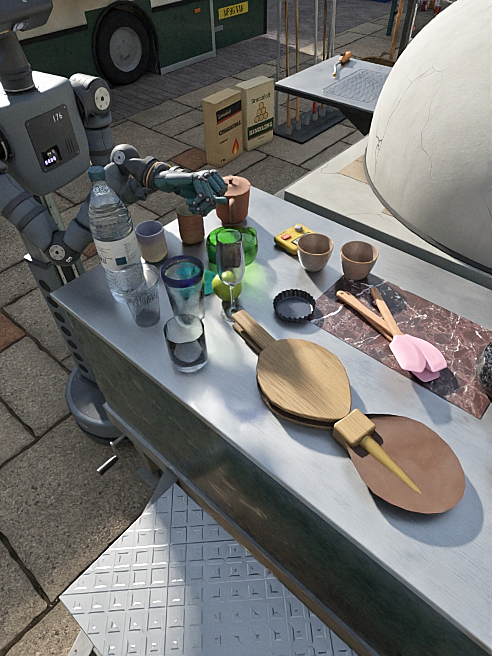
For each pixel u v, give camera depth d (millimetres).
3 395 2081
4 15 840
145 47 4800
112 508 1713
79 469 1824
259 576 910
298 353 887
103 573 918
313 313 1018
